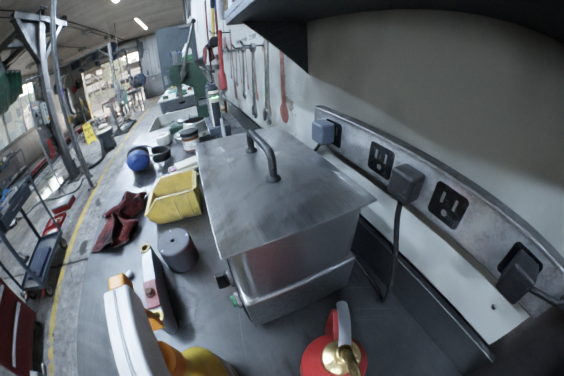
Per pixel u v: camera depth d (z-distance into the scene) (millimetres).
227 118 1180
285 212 208
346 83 280
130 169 737
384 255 315
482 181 140
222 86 870
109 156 3247
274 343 259
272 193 234
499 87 99
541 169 79
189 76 964
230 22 262
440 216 178
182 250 345
